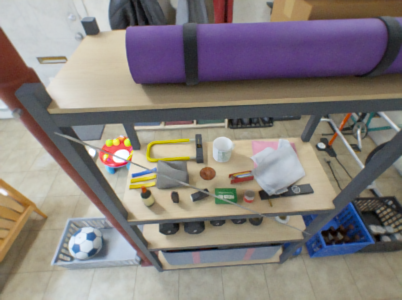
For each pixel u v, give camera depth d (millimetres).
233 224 1182
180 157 1003
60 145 486
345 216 1678
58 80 481
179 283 1475
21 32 1948
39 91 396
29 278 1506
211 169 977
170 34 382
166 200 881
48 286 1472
